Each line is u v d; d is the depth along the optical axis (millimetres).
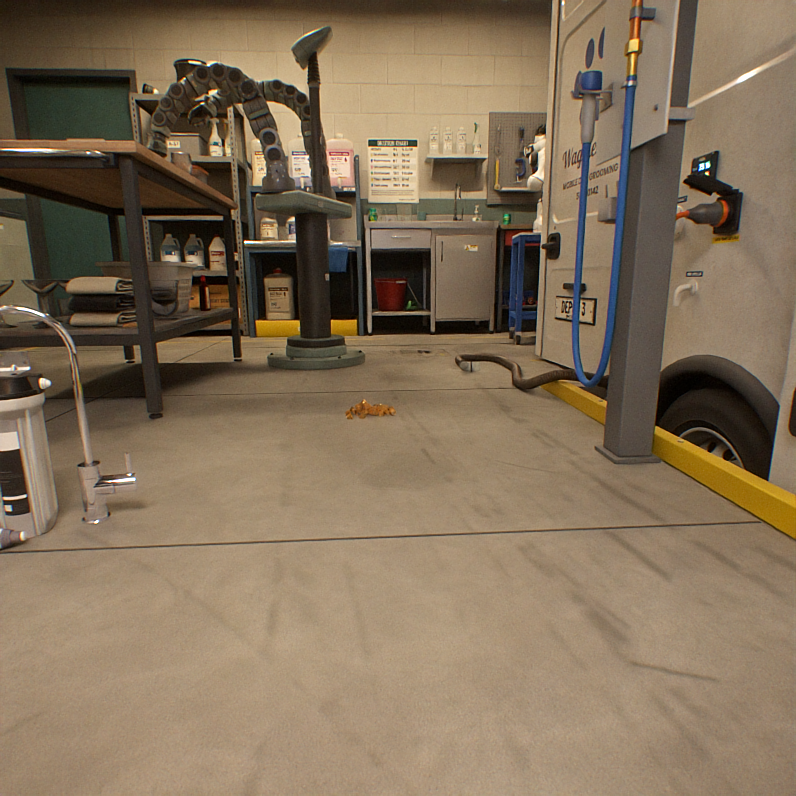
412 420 1784
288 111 4521
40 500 986
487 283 4350
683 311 1713
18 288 3852
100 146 1614
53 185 2175
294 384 2407
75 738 557
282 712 588
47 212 4655
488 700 602
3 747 547
